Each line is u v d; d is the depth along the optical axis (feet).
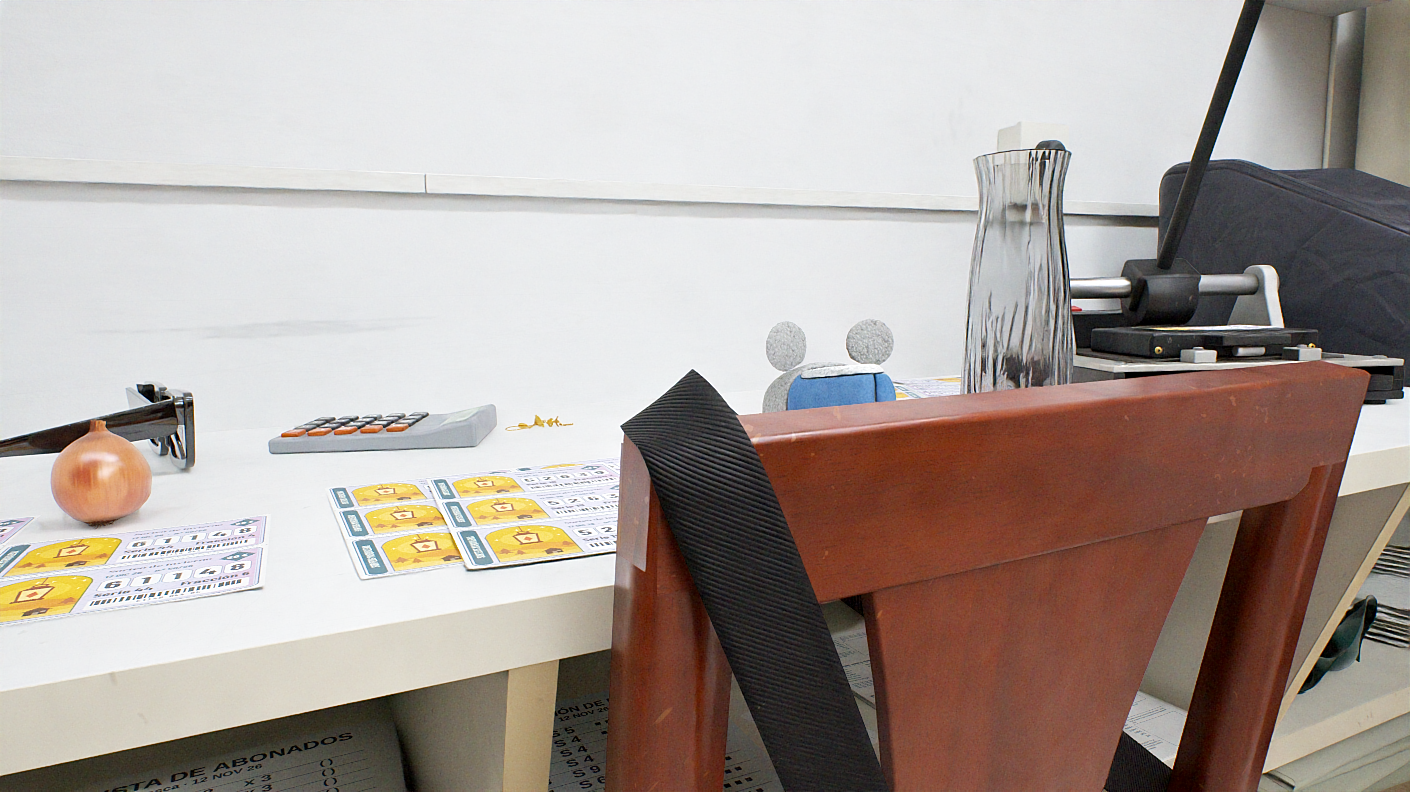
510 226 2.813
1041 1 3.709
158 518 1.460
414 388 2.734
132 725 0.853
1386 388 2.474
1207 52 4.211
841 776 0.975
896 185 3.475
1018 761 1.329
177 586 1.093
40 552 1.264
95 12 2.275
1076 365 2.720
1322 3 4.372
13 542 1.327
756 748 2.225
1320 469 1.459
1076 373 2.719
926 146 3.521
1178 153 4.196
